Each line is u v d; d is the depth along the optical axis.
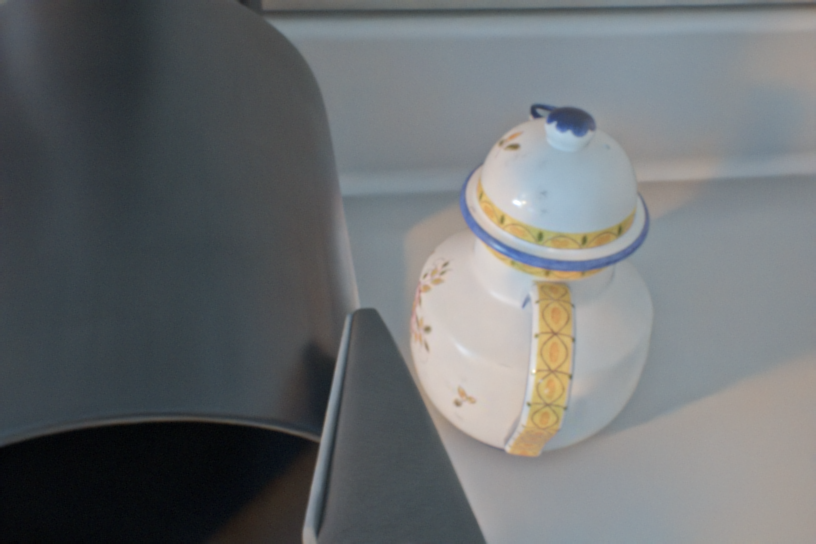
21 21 0.180
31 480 0.195
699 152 0.583
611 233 0.349
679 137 0.573
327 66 0.502
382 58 0.504
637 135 0.566
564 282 0.361
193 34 0.181
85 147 0.158
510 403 0.375
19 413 0.129
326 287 0.165
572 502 0.405
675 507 0.407
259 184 0.165
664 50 0.530
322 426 0.143
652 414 0.444
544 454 0.422
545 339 0.331
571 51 0.520
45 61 0.172
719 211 0.564
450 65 0.514
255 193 0.163
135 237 0.147
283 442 0.205
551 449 0.400
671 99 0.553
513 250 0.348
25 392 0.130
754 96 0.562
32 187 0.153
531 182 0.342
